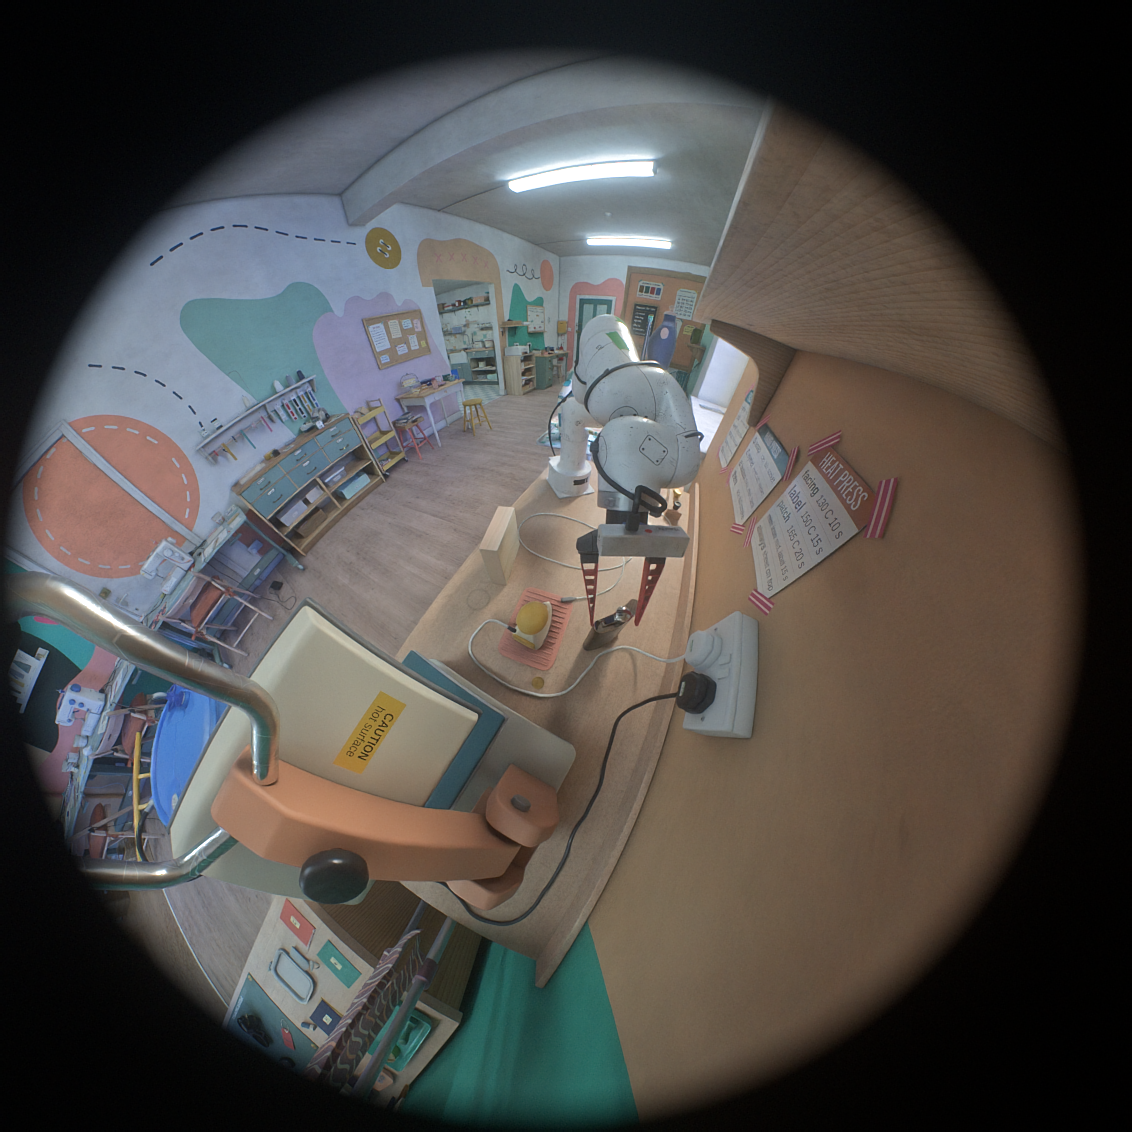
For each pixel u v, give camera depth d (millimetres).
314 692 109
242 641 1255
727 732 171
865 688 77
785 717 133
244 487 1023
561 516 638
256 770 60
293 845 56
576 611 485
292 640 107
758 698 174
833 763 76
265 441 1198
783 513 218
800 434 196
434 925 311
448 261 1485
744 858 90
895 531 75
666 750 290
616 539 202
